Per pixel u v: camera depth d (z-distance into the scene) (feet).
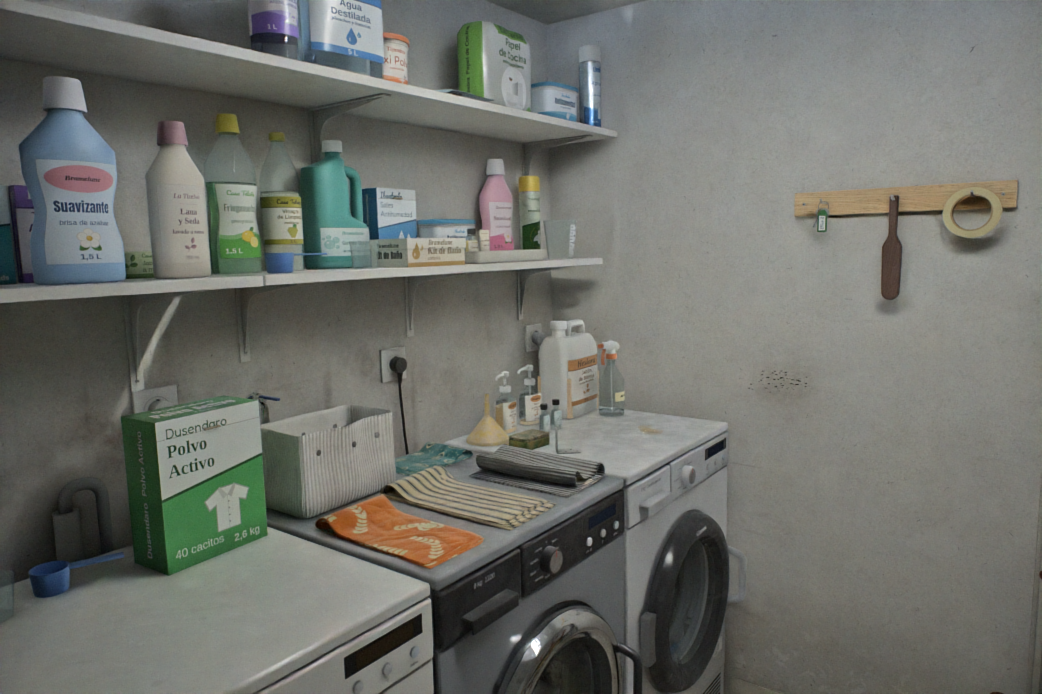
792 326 6.465
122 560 4.070
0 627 3.362
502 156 7.154
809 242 6.296
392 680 3.522
